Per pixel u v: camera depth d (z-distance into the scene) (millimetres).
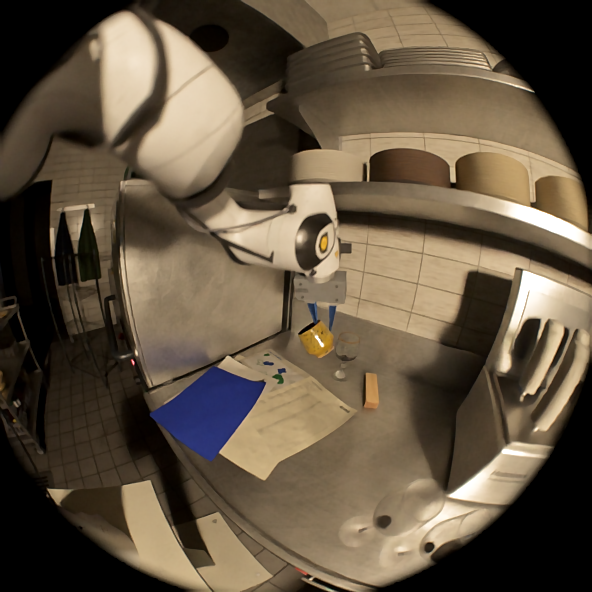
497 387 218
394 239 591
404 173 323
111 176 1687
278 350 774
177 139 97
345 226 701
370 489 236
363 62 283
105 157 1524
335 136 604
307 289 455
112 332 497
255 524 176
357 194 368
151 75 54
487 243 378
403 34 251
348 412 463
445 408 407
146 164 107
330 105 419
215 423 412
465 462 170
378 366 667
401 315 614
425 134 421
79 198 1439
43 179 940
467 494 111
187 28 326
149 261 433
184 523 424
